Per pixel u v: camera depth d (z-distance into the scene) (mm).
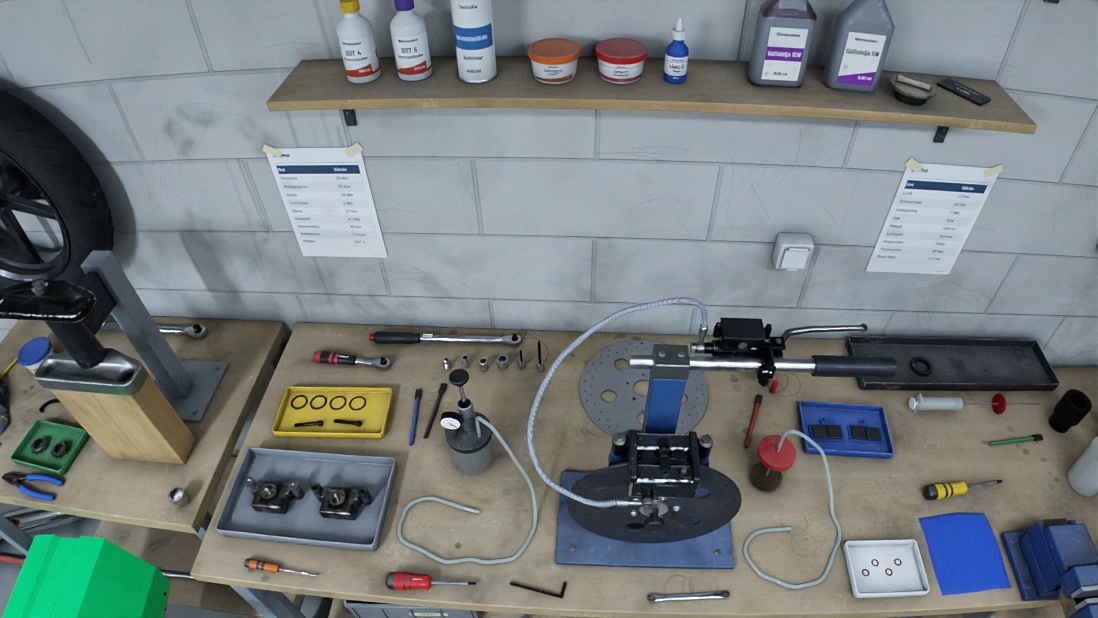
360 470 1327
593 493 1052
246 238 1453
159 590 1439
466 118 1208
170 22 1081
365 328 1628
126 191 1367
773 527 1225
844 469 1312
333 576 1164
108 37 1100
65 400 1180
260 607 1357
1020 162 1185
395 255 1467
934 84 1043
